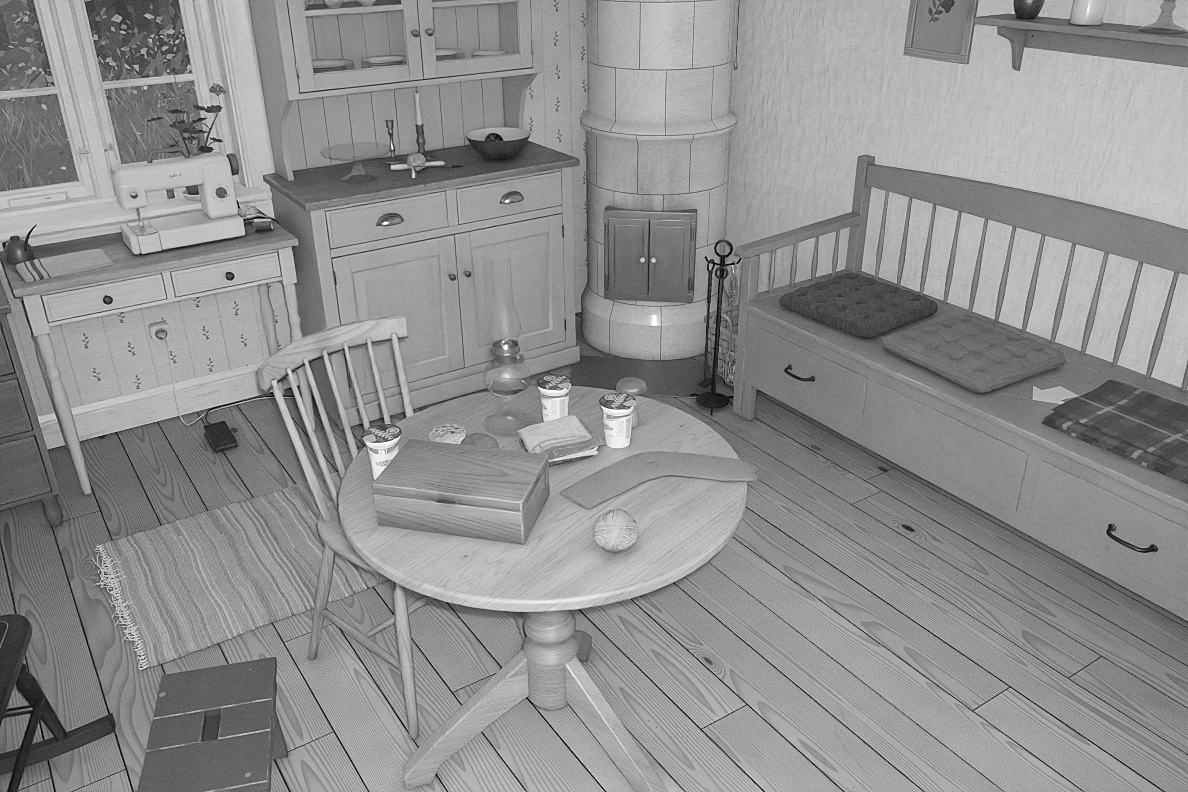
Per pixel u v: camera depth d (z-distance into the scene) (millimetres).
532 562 1692
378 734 2331
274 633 2655
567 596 1609
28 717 2391
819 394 3323
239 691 2101
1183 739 2292
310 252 3419
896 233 3631
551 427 2034
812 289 3454
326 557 2387
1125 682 2458
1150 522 2441
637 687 2461
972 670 2502
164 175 3154
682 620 2686
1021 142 3118
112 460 3489
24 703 2432
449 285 3699
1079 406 2697
